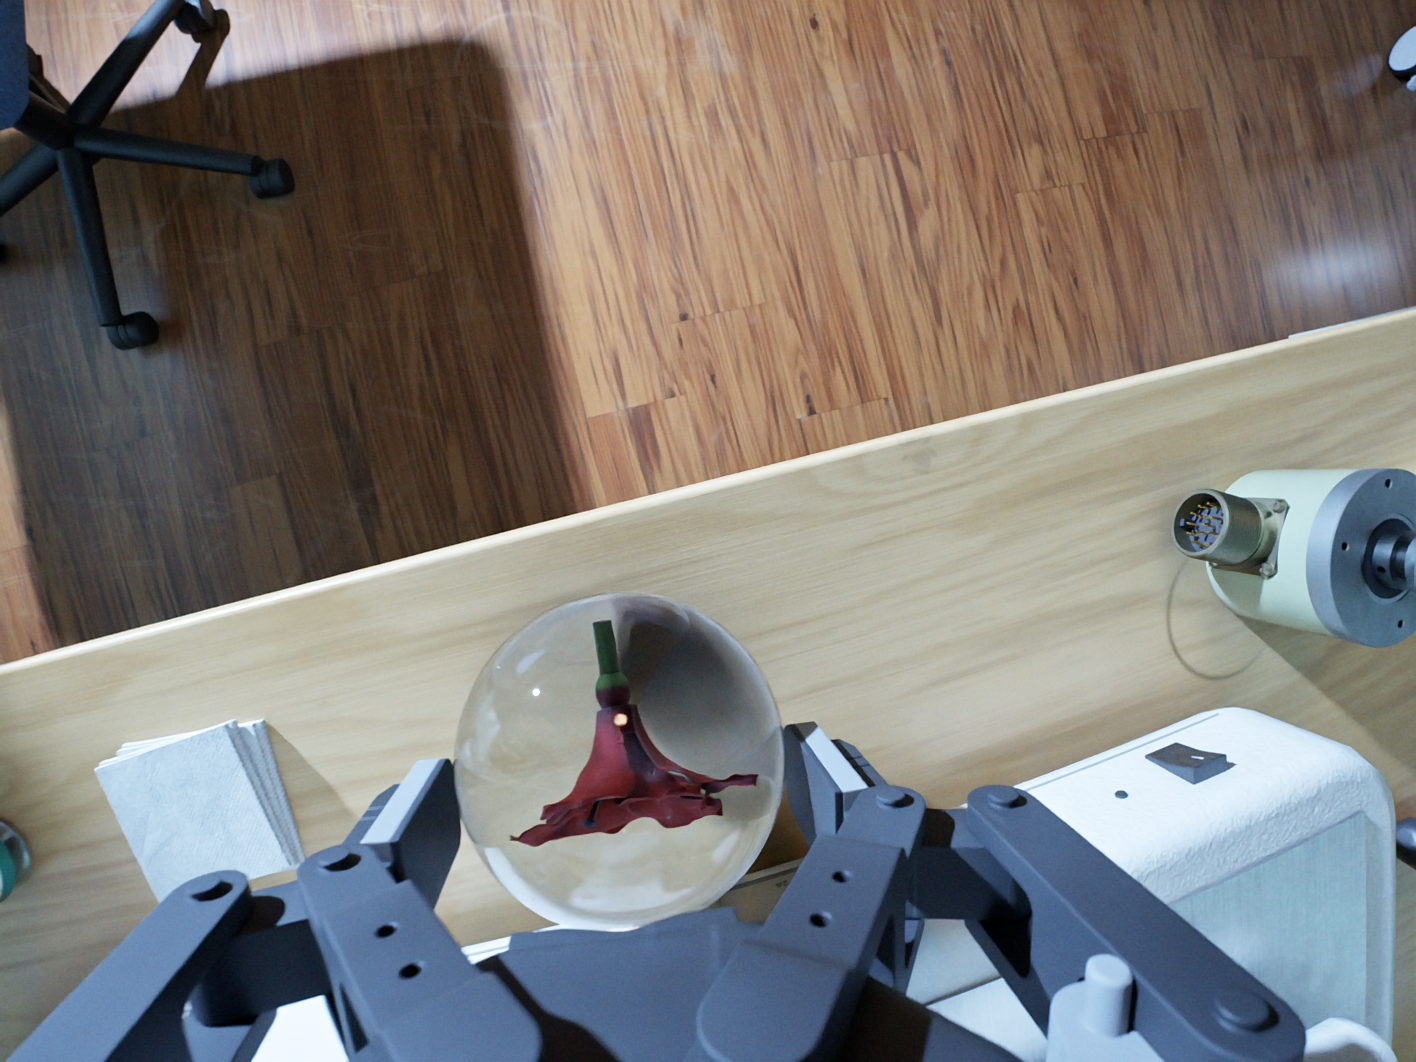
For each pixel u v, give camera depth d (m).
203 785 0.173
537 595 0.188
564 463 0.931
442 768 0.131
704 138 0.926
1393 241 1.075
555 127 0.902
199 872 0.174
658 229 0.927
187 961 0.070
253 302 0.869
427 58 0.875
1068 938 0.075
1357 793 0.154
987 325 0.989
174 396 0.863
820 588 0.197
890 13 0.945
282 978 0.084
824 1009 0.055
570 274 0.917
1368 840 0.156
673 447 0.947
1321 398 0.215
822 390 0.966
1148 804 0.162
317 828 0.185
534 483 0.928
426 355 0.901
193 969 0.071
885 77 0.950
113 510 0.861
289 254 0.871
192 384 0.865
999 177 0.978
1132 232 1.009
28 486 0.843
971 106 0.967
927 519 0.200
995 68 0.968
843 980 0.058
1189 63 1.006
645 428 0.941
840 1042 0.058
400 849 0.102
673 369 0.940
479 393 0.913
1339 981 0.157
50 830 0.175
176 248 0.851
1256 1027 0.052
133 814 0.170
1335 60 1.041
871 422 0.976
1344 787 0.153
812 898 0.075
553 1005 0.066
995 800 0.100
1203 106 1.013
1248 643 0.217
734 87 0.926
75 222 0.739
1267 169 1.034
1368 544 0.166
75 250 0.832
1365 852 0.155
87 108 0.723
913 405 0.982
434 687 0.186
